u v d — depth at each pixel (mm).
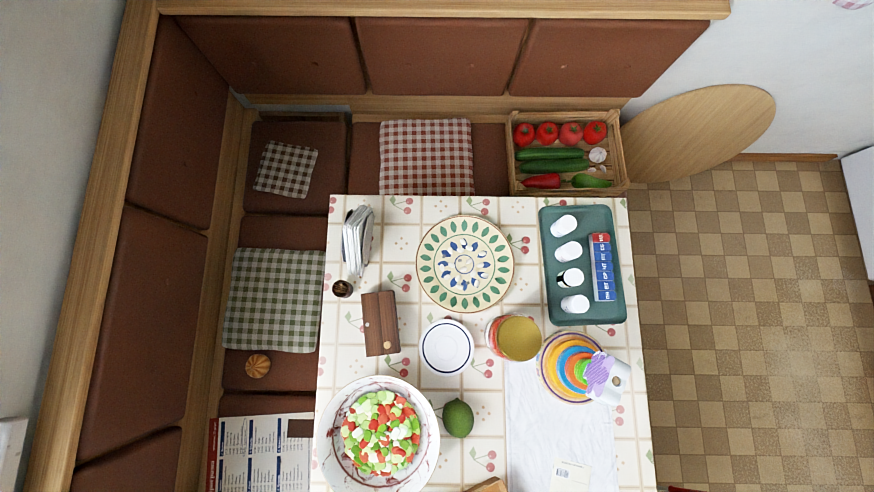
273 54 932
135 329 757
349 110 1320
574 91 1068
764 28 927
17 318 606
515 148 1179
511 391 756
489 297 779
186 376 921
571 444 736
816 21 903
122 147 719
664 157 1462
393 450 682
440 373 751
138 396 767
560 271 805
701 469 1404
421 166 1142
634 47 893
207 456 1006
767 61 1045
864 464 1406
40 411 620
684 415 1443
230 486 990
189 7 786
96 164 712
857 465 1405
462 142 1163
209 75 1003
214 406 1076
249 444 1012
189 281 929
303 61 957
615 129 1136
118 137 723
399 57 938
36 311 635
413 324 785
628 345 776
